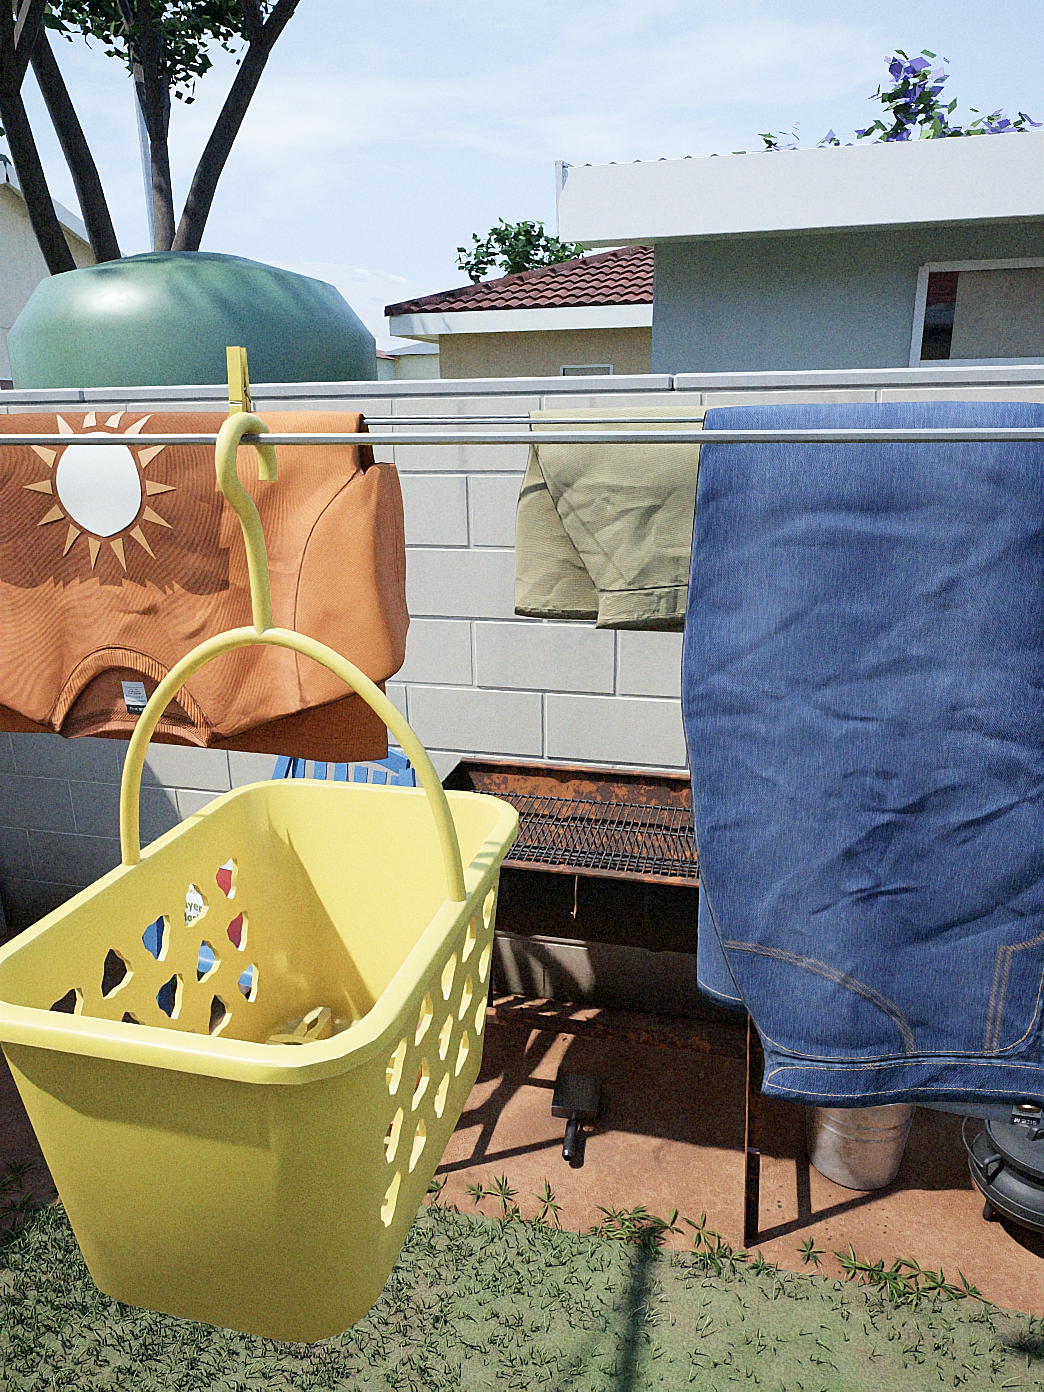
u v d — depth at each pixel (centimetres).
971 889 69.9
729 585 67.9
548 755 267.9
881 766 68.6
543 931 210.0
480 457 248.3
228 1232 30.9
